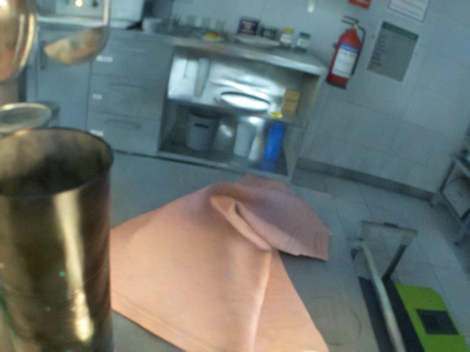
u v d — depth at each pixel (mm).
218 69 2427
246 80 2488
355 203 2725
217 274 458
